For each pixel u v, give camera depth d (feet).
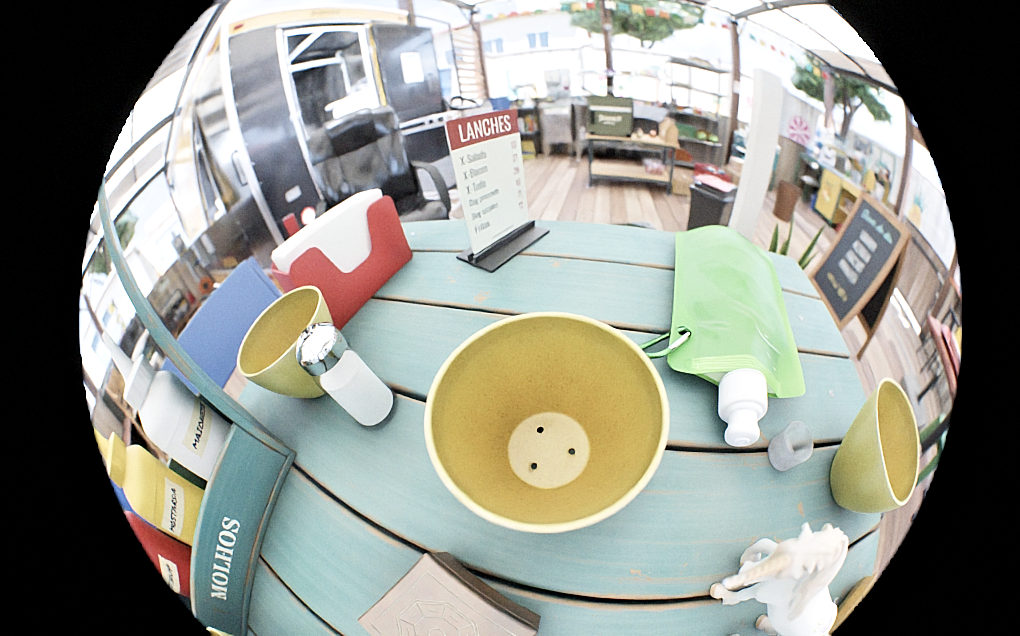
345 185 3.488
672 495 0.398
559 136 11.215
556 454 0.487
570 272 0.915
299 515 0.386
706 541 0.311
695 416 0.504
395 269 1.042
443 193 3.645
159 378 0.193
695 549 0.307
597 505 0.284
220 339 1.028
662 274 0.863
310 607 0.215
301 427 0.565
